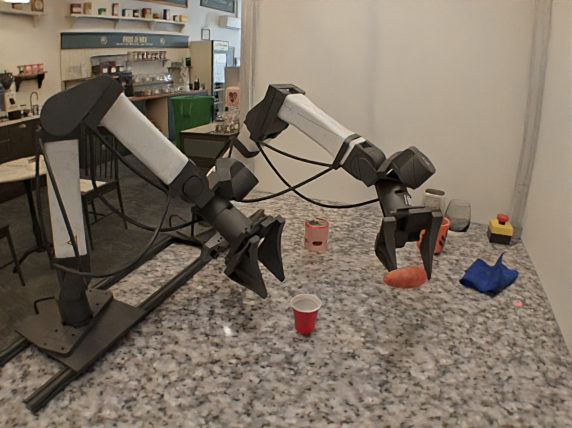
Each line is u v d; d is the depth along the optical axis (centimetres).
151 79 623.3
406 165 68.2
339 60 116.8
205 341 63.6
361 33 111.3
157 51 621.0
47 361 52.8
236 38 891.9
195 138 481.8
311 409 50.1
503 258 94.3
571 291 62.1
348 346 63.6
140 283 79.8
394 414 48.6
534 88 94.2
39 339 54.2
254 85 129.2
